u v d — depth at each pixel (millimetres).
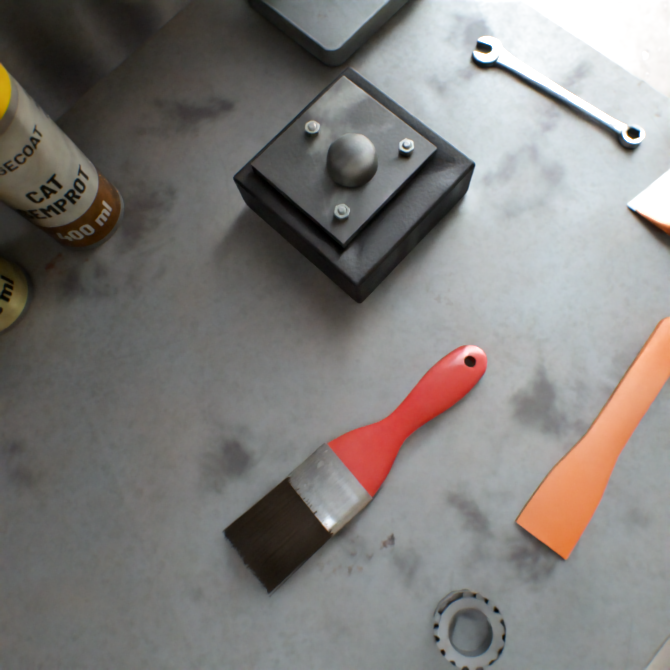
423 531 402
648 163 463
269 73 504
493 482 408
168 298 457
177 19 525
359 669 383
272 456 421
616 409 407
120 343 450
